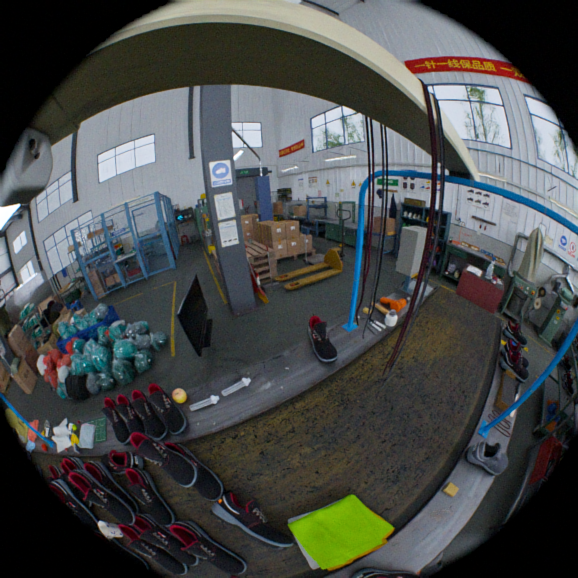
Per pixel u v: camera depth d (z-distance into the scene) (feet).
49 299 6.849
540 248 3.145
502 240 6.279
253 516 0.852
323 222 18.383
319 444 1.864
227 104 4.136
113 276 11.972
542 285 3.831
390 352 3.130
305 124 17.305
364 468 1.463
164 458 1.063
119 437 1.293
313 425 2.125
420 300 0.894
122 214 16.857
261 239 14.634
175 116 14.144
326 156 17.282
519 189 3.749
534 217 3.415
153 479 1.043
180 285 11.870
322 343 3.197
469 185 1.109
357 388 2.585
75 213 11.298
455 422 1.592
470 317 3.542
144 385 4.773
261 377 2.907
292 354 3.339
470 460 0.900
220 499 1.005
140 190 17.093
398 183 11.952
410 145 9.366
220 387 2.704
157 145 15.269
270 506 1.095
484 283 4.139
